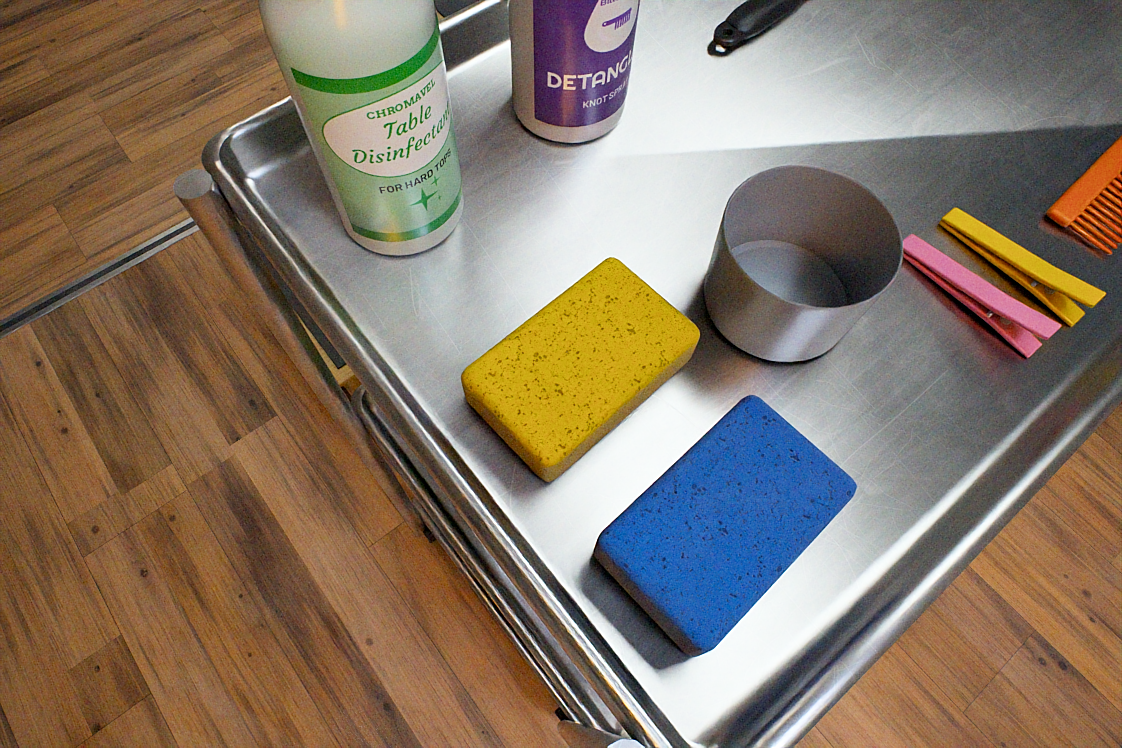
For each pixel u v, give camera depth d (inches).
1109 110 17.61
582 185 16.36
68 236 56.41
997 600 44.20
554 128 16.44
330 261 15.35
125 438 48.68
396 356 14.31
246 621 43.33
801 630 11.99
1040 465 12.07
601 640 11.86
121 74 64.74
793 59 18.33
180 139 61.18
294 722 40.82
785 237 15.36
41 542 45.37
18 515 46.15
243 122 15.53
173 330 52.59
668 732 10.26
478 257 15.43
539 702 41.43
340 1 10.26
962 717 41.16
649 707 10.42
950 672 42.28
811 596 12.24
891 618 10.92
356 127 11.92
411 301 14.91
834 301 14.85
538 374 12.75
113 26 67.69
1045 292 14.88
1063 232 15.86
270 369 51.20
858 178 16.53
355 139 12.17
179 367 51.21
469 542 25.89
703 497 11.74
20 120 62.08
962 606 44.03
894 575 12.28
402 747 40.29
